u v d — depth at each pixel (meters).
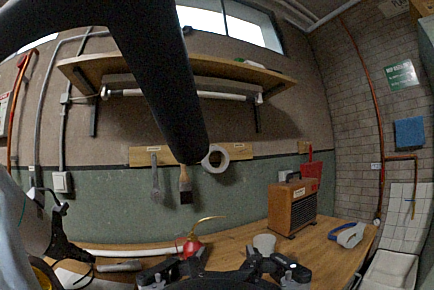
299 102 1.008
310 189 0.592
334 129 1.182
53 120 0.424
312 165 0.888
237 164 0.762
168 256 0.449
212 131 0.726
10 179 0.063
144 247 0.517
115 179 0.543
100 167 0.521
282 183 0.634
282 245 0.492
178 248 0.488
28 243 0.061
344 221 0.518
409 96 0.408
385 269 0.383
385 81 0.599
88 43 0.492
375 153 0.780
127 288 0.259
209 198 0.693
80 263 0.287
